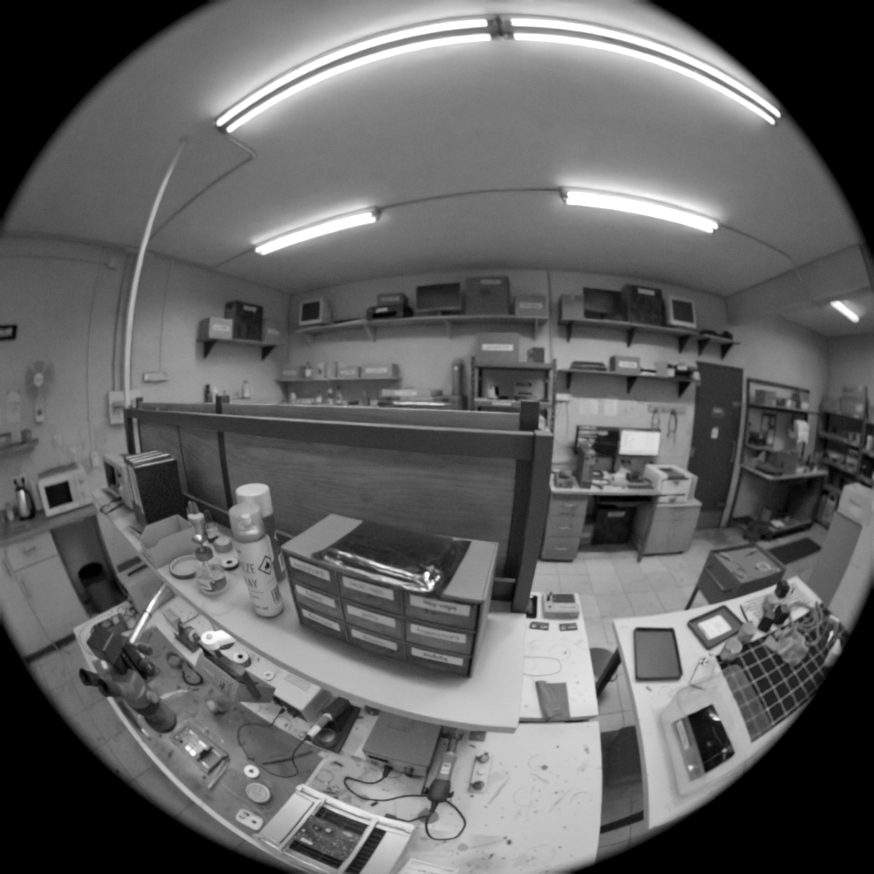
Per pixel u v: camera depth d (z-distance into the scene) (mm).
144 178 707
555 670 672
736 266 1430
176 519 522
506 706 230
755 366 2104
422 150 1146
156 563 385
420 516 512
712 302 2232
